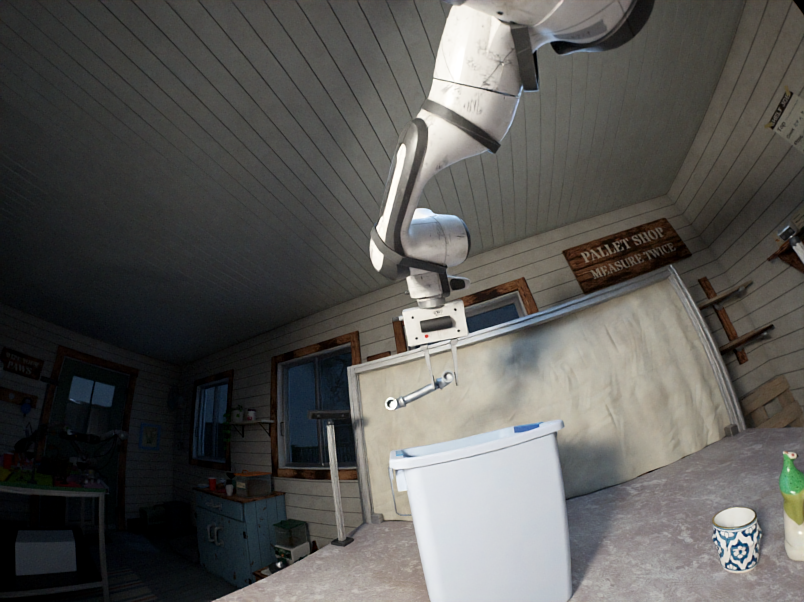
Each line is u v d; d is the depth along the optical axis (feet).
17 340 3.855
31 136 1.336
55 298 4.350
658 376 2.129
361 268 6.145
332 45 2.073
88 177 2.363
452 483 1.104
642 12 0.245
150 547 4.669
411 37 2.082
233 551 4.128
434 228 1.291
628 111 2.683
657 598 0.456
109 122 1.896
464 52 0.594
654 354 2.237
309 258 5.525
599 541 1.151
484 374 3.149
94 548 3.319
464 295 5.898
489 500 1.055
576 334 2.798
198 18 1.386
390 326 6.426
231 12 1.461
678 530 0.786
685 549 0.614
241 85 2.242
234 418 6.985
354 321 6.960
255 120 2.706
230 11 1.448
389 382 3.684
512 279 5.525
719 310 2.983
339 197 4.205
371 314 6.810
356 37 2.029
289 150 3.240
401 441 3.259
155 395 8.897
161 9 1.132
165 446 8.465
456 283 1.643
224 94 2.268
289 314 7.644
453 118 0.763
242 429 7.245
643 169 3.748
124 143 2.247
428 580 0.910
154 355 9.161
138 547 4.404
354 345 6.588
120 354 7.835
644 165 3.650
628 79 2.201
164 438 8.572
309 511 5.316
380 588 1.303
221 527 4.503
